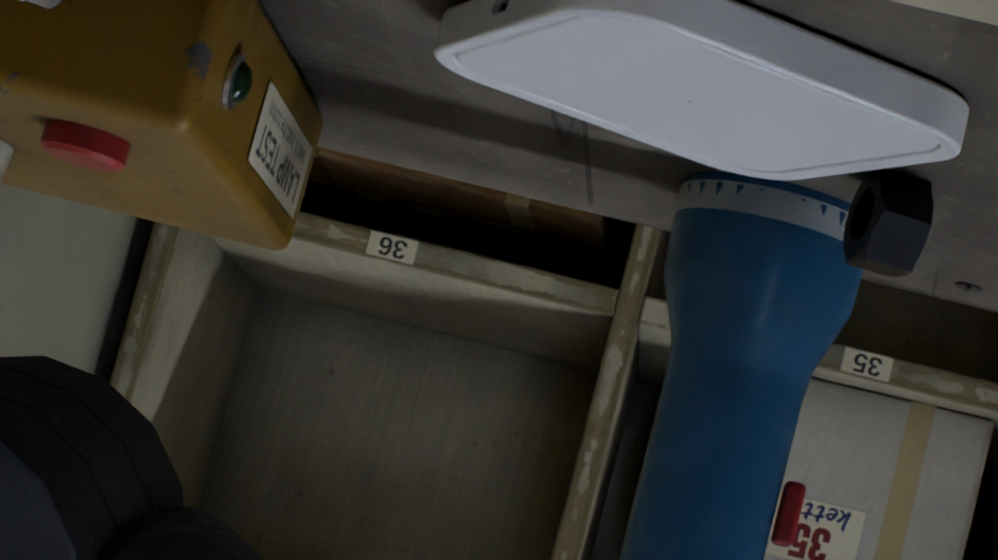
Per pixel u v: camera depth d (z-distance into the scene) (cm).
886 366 160.6
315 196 188.7
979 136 57.8
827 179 67.1
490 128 72.3
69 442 10.2
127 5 58.5
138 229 167.8
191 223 73.8
